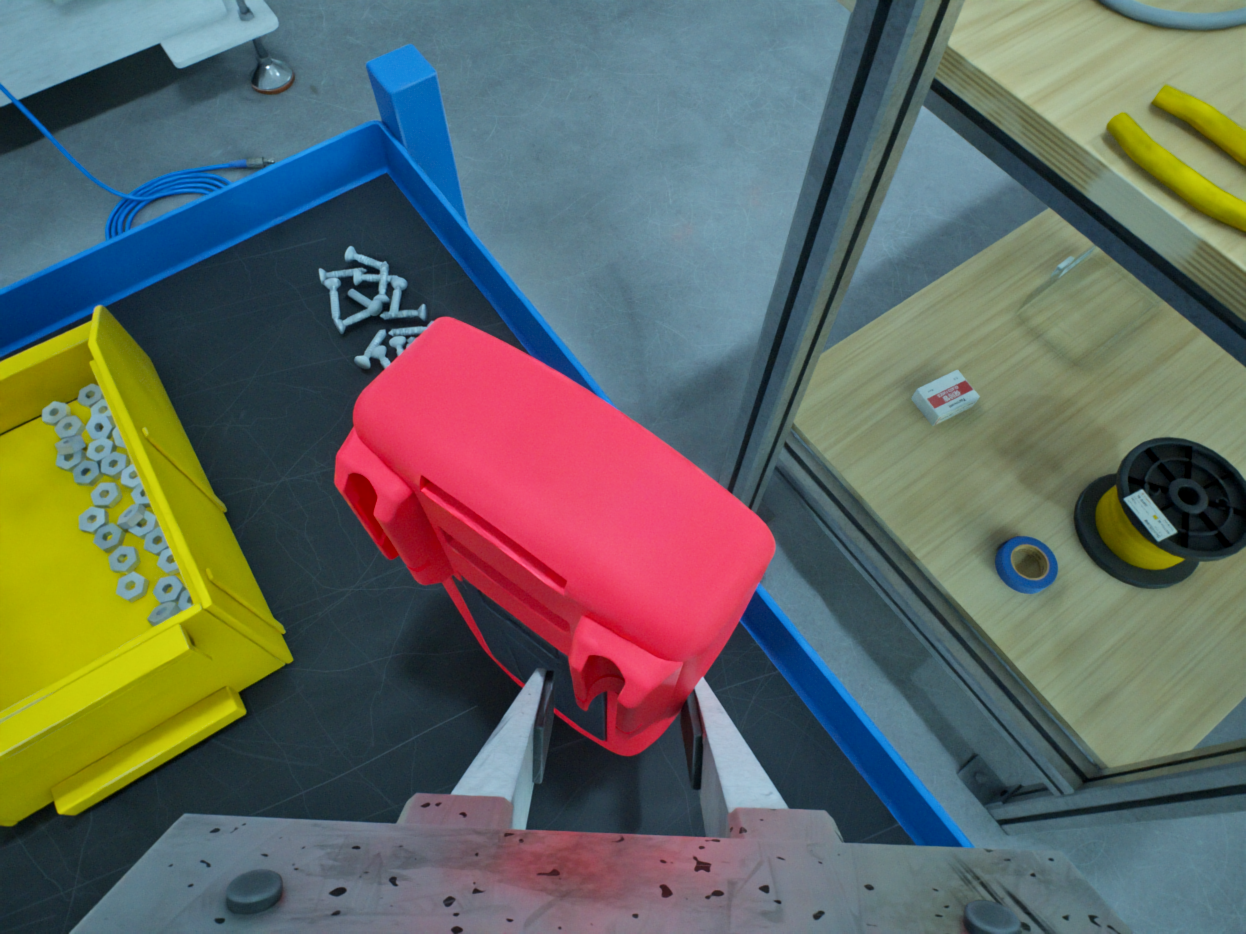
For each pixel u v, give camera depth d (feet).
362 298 1.235
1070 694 2.834
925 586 3.057
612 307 4.513
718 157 5.030
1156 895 3.237
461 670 1.017
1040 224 3.796
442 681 1.011
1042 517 3.133
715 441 4.143
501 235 4.738
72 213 4.793
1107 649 2.905
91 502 1.101
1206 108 1.427
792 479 3.277
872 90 1.477
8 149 5.024
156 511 0.873
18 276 4.582
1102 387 3.398
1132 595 2.996
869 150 1.572
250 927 0.296
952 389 3.294
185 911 0.303
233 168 4.962
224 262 1.303
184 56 4.759
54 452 1.134
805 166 5.002
